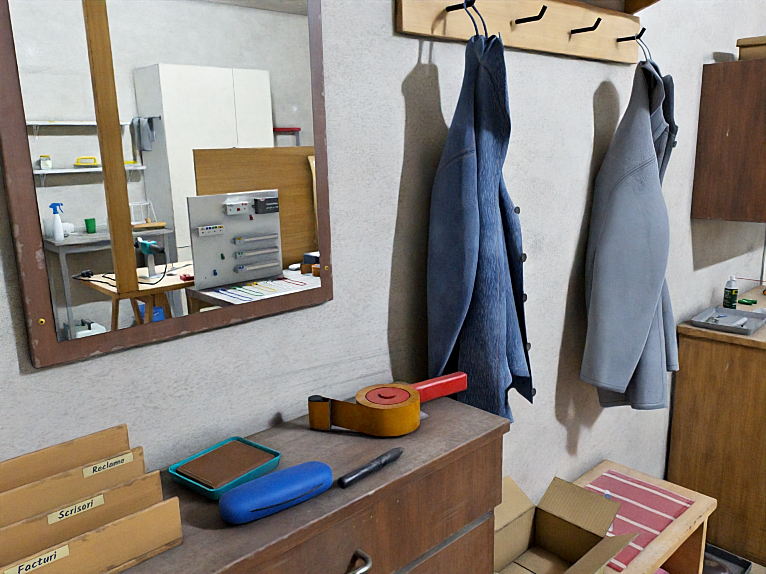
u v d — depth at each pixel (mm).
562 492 1528
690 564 1786
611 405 1747
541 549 1533
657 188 1613
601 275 1616
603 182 1652
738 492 2156
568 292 1687
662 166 1621
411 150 1212
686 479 2283
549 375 1684
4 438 799
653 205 1603
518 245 1221
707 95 2057
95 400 870
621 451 2065
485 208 1167
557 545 1503
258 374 1047
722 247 2416
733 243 2492
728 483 2176
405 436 1031
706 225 2275
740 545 2182
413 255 1258
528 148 1469
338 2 1047
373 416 1017
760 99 1949
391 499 910
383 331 1232
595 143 1669
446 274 1182
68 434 852
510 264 1241
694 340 2178
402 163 1201
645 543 1551
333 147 1084
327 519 821
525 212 1498
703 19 2006
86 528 731
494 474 1083
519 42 1356
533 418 1660
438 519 994
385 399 1045
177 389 951
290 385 1096
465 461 1020
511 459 1617
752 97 1964
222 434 1017
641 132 1579
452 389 1161
